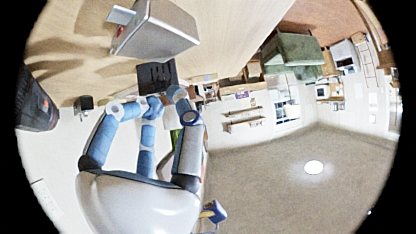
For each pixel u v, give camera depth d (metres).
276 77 3.112
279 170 1.900
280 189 1.393
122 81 0.192
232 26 0.106
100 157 0.051
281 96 3.058
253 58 2.637
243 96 2.783
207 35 0.119
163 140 0.887
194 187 0.061
